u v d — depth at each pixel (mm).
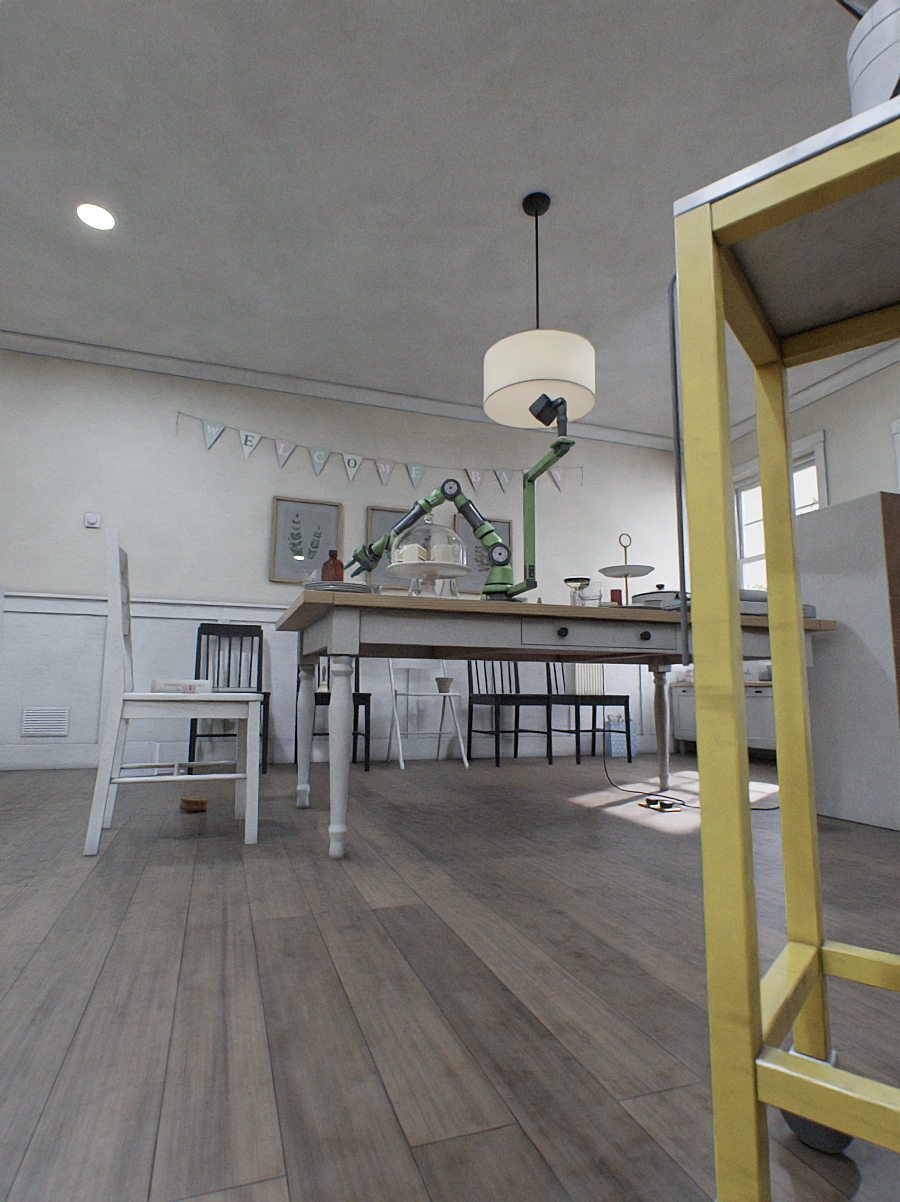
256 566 4206
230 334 3853
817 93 2272
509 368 2505
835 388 4314
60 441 3919
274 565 4234
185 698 1938
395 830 2159
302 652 2595
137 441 4062
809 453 4608
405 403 4661
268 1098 740
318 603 1810
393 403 4637
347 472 4484
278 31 2074
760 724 4227
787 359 762
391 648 2761
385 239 3029
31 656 3729
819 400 4440
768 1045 505
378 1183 614
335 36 2088
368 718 3756
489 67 2188
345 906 1397
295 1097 742
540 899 1457
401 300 3502
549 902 1437
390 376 4353
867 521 2392
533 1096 749
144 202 2810
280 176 2661
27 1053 826
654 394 4580
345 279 3327
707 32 2065
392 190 2731
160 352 4067
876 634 2338
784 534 741
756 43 2099
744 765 507
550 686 4627
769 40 2089
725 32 2065
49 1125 691
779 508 747
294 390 4419
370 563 2461
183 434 4158
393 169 2620
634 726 4762
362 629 1884
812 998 677
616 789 3118
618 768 3980
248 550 4202
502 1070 799
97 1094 744
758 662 4506
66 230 2986
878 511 2354
